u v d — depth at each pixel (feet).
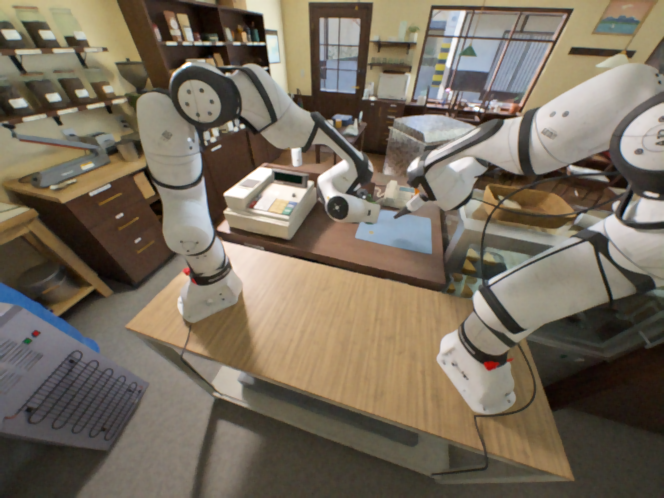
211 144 8.146
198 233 1.823
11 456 3.631
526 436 1.823
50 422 2.912
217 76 1.349
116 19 5.617
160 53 6.055
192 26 7.478
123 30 5.802
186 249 1.822
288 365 2.177
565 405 4.082
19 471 3.509
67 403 3.031
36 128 4.769
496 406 1.949
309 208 3.964
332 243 3.438
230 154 9.248
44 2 4.479
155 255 6.305
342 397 1.994
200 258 2.178
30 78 4.265
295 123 1.729
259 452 3.808
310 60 12.886
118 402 3.764
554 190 11.326
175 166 1.640
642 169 0.796
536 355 3.900
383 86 11.999
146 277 6.422
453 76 11.673
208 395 4.395
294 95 14.368
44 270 4.981
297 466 3.696
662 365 2.864
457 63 11.308
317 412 3.809
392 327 2.503
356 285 2.919
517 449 1.762
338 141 1.912
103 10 5.349
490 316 1.417
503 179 12.067
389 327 2.502
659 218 0.883
